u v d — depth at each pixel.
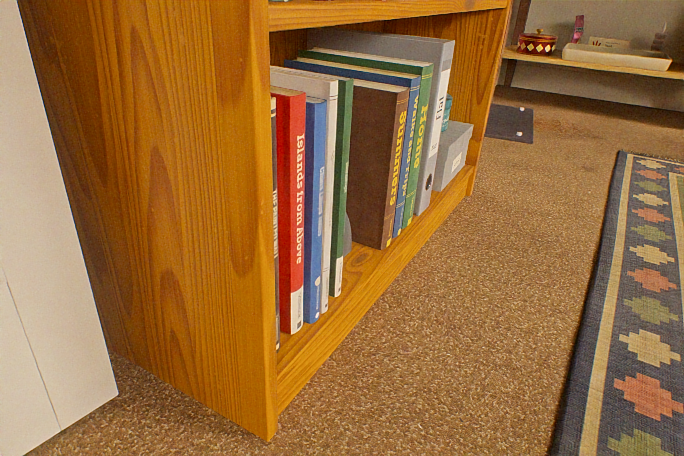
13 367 0.463
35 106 0.402
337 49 0.840
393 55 0.793
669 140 1.766
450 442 0.556
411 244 0.887
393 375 0.645
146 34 0.379
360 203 0.756
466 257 0.933
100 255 0.563
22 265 0.437
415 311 0.772
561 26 2.338
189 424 0.559
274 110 0.416
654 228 1.081
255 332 0.468
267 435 0.538
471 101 1.101
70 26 0.422
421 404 0.603
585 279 0.885
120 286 0.569
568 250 0.980
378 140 0.693
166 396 0.593
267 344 0.474
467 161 1.165
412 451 0.543
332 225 0.603
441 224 1.055
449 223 1.061
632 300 0.823
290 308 0.563
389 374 0.646
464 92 1.101
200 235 0.449
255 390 0.511
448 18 1.053
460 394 0.622
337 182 0.571
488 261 0.924
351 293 0.666
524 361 0.683
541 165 1.441
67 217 0.456
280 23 0.358
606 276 0.888
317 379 0.632
